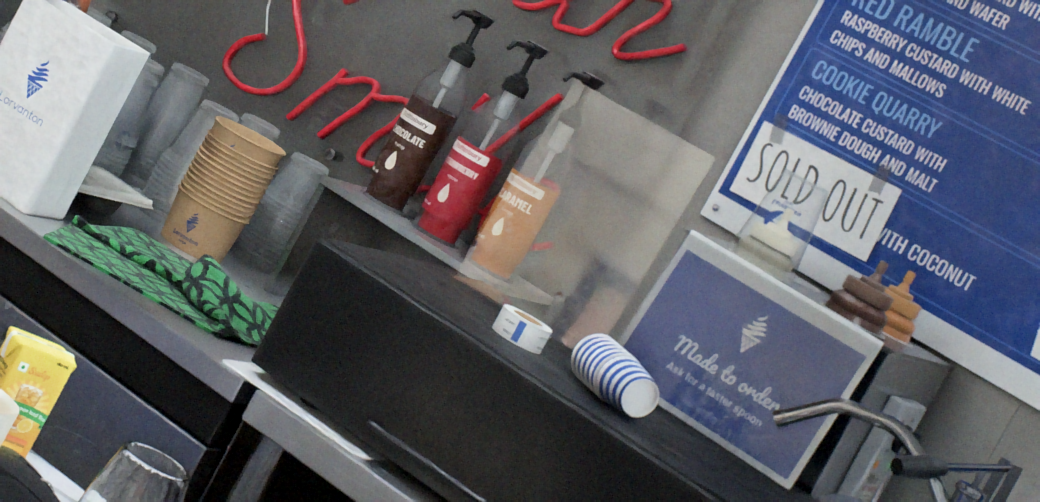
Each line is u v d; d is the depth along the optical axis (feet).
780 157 11.354
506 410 9.406
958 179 10.934
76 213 11.330
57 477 7.215
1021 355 10.661
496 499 9.358
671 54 11.631
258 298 11.570
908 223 11.007
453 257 11.352
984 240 10.829
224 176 11.671
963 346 10.788
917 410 10.406
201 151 11.792
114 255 10.812
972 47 11.014
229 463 10.115
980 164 10.899
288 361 9.922
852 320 10.275
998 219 10.816
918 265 10.950
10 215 10.630
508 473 9.353
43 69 10.842
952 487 10.722
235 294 10.745
